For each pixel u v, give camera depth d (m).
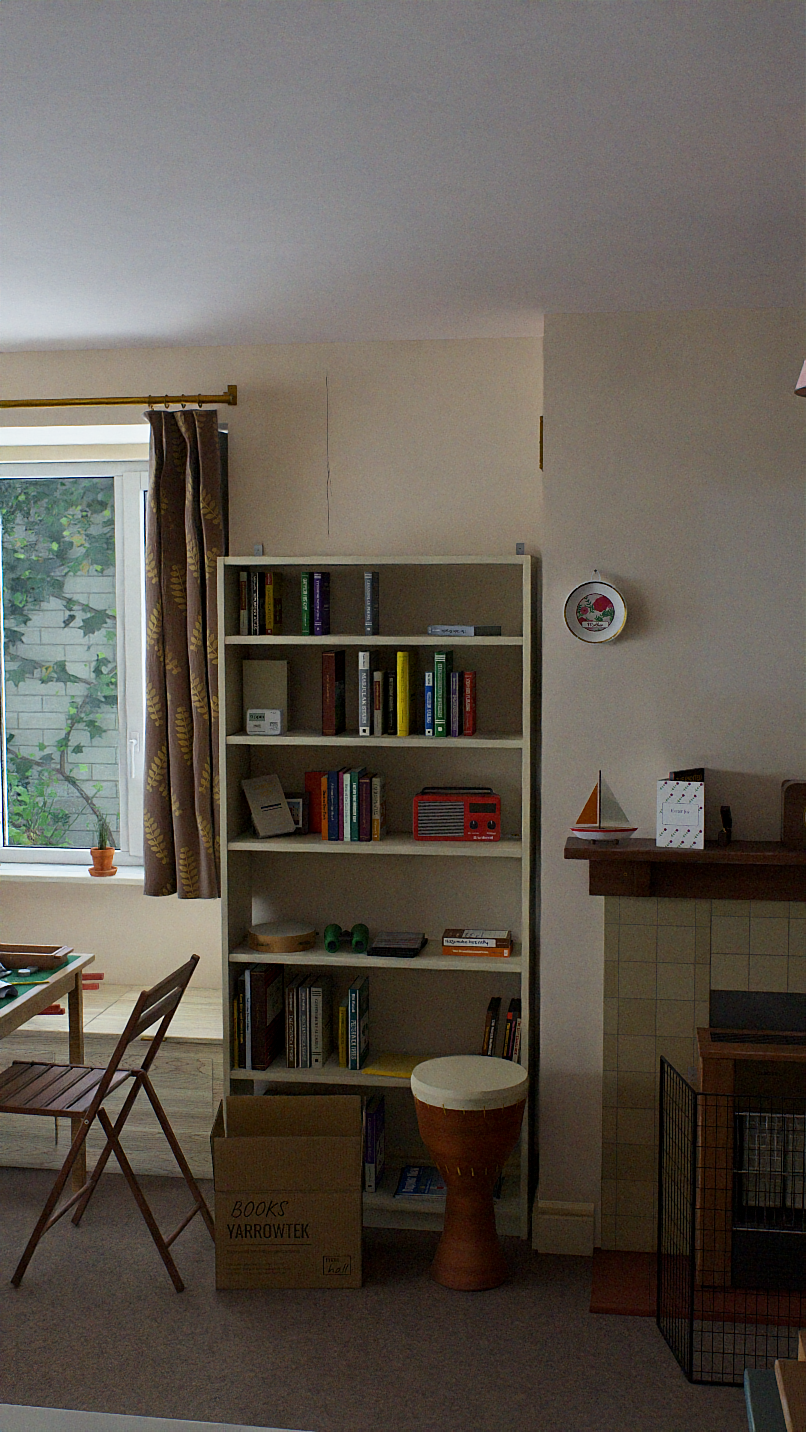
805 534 3.875
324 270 3.399
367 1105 4.394
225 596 4.202
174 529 4.405
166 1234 4.239
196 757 4.435
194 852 4.499
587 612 3.969
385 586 4.411
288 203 2.811
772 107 2.254
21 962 4.344
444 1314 3.766
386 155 2.502
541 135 2.393
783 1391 1.059
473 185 2.688
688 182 2.670
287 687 4.346
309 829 4.420
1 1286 3.920
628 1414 3.303
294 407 4.411
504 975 4.448
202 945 5.165
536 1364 3.519
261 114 2.285
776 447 3.869
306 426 4.410
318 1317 3.751
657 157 2.515
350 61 2.056
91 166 2.561
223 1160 3.864
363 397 4.377
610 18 1.902
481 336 4.284
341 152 2.484
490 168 2.580
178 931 5.174
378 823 4.253
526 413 4.307
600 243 3.139
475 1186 3.891
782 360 3.850
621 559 3.954
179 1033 4.635
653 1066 4.027
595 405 3.932
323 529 4.426
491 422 4.325
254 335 4.259
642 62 2.061
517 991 4.446
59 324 4.073
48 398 4.525
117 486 5.160
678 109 2.264
